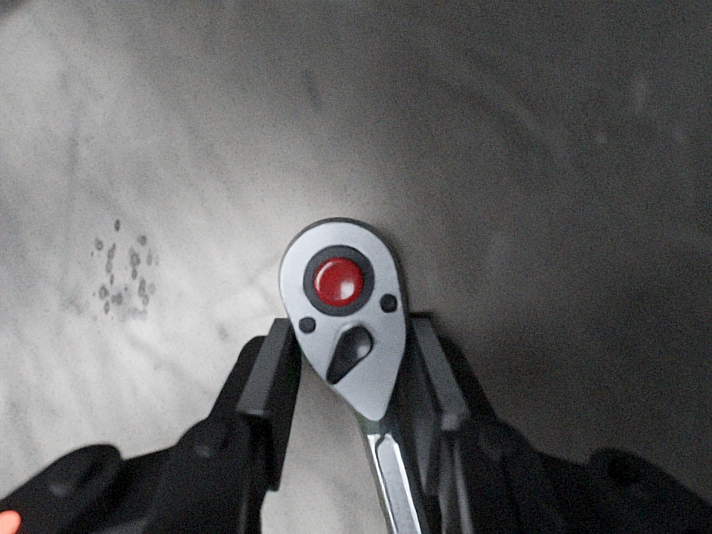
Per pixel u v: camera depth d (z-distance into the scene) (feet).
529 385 0.344
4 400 0.354
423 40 0.351
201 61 0.356
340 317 0.259
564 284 0.344
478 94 0.349
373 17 0.353
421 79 0.351
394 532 0.280
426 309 0.347
